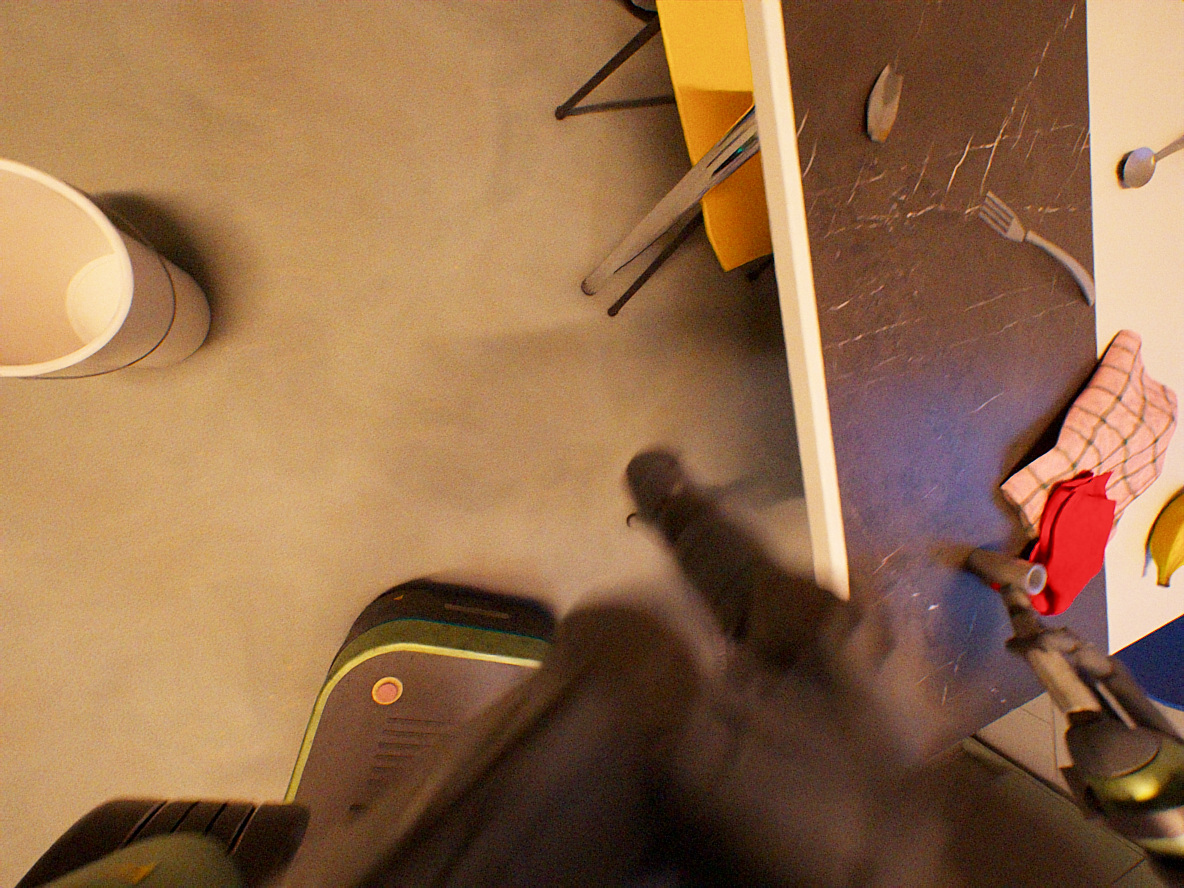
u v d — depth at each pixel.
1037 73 0.416
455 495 0.991
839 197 0.360
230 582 0.875
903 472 0.403
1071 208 0.445
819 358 0.367
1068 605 0.449
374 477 0.939
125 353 0.668
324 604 0.928
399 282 0.926
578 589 1.096
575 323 1.044
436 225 0.939
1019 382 0.441
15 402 0.763
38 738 0.805
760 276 1.186
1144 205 0.481
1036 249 0.434
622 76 1.035
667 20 0.571
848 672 0.056
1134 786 0.271
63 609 0.802
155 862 0.152
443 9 0.914
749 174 0.637
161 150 0.796
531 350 1.018
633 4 1.030
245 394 0.860
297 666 0.922
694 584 0.082
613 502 1.107
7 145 0.737
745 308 1.180
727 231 0.621
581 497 1.081
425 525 0.977
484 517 1.014
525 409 1.024
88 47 0.758
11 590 0.779
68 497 0.793
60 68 0.750
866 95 0.360
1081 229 0.452
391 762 0.744
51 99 0.749
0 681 0.784
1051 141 0.429
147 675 0.846
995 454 0.438
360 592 0.947
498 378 1.001
